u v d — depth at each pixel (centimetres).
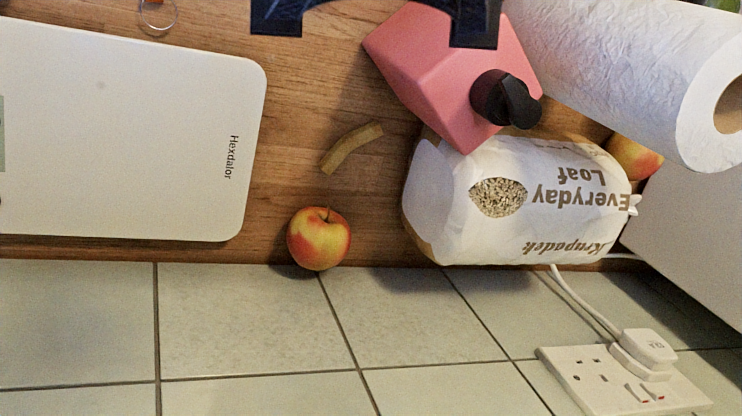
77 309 43.6
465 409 44.4
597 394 48.9
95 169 44.5
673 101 34.3
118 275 48.6
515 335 55.6
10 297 43.0
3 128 40.9
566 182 49.1
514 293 63.2
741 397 55.7
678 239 63.0
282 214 54.2
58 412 35.1
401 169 56.4
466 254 48.3
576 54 42.0
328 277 56.7
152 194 47.0
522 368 51.0
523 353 53.2
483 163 46.4
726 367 60.1
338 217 52.8
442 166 48.7
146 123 44.1
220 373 41.4
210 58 43.4
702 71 33.1
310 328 48.6
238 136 47.1
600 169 51.5
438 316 55.3
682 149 35.7
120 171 45.2
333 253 51.0
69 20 40.7
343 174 54.4
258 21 15.2
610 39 39.4
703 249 60.2
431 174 50.4
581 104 43.5
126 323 43.6
